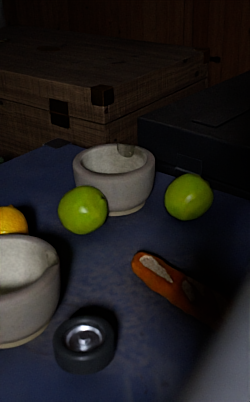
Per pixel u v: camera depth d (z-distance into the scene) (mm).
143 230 720
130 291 602
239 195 1080
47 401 467
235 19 2751
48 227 734
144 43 1689
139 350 519
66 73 1382
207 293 552
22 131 1493
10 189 843
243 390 88
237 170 1058
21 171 903
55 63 1484
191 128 1119
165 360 507
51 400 468
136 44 1679
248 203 779
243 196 1073
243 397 86
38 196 819
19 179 875
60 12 3613
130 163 811
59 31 1919
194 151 1117
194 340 529
